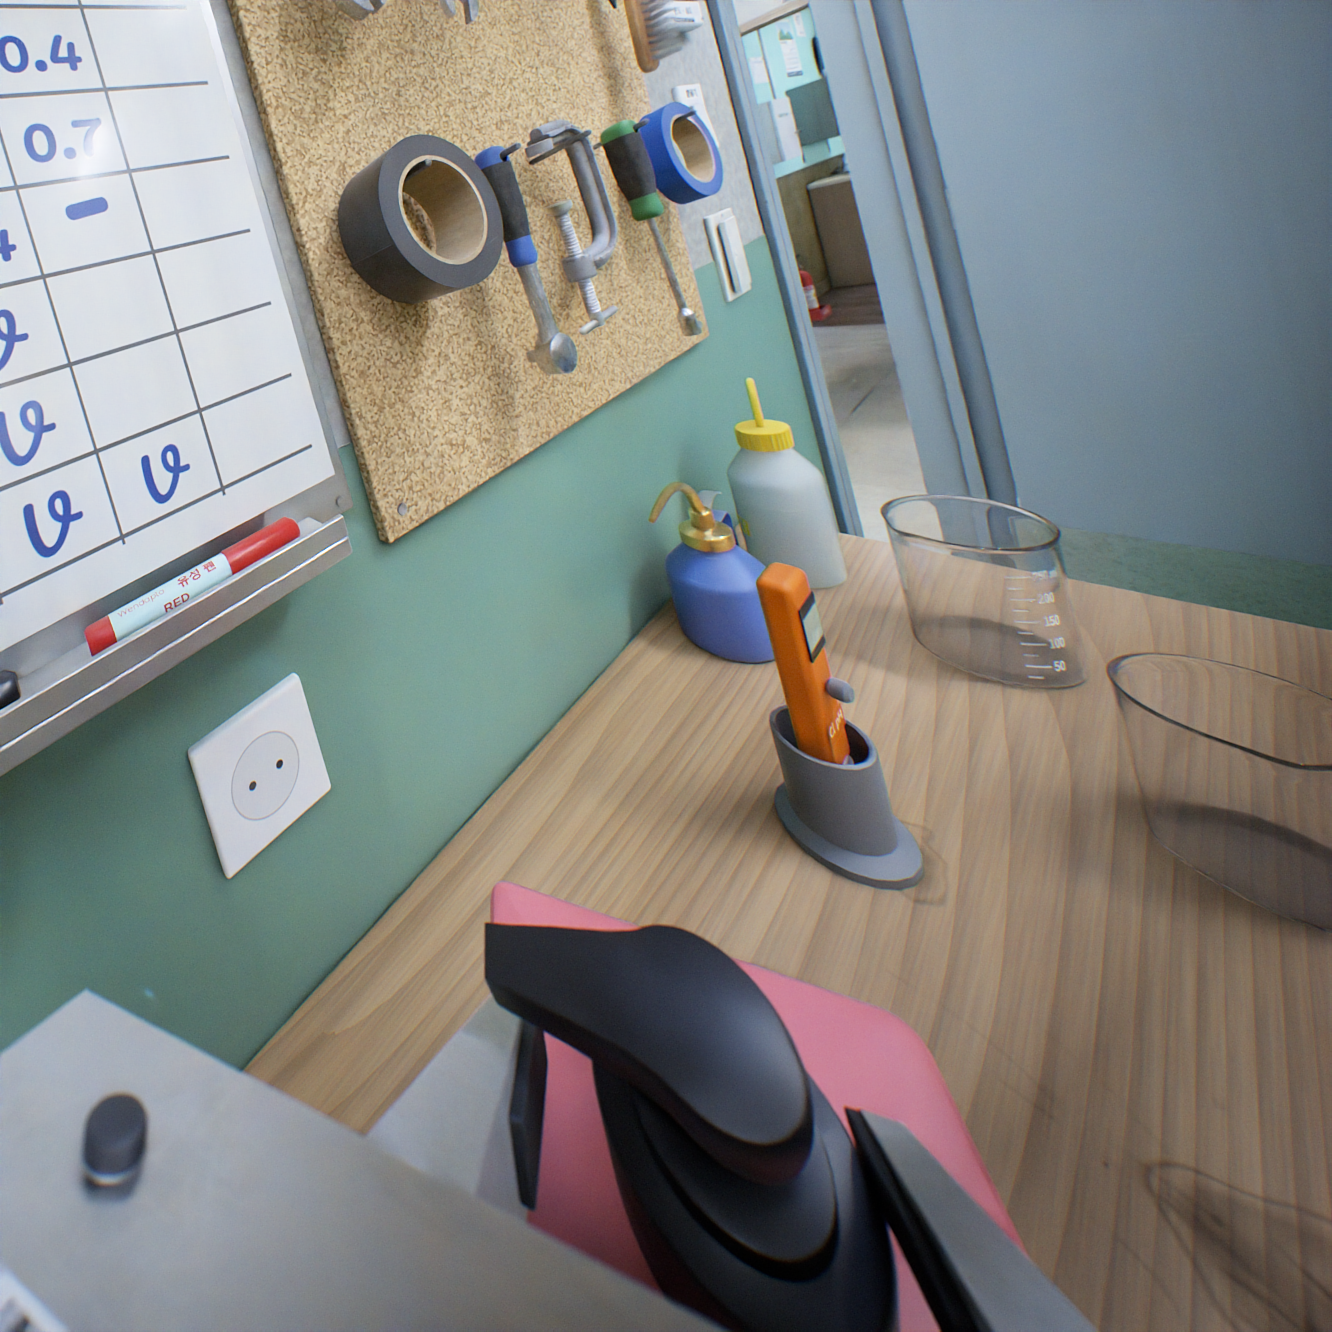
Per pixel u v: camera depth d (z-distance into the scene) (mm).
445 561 424
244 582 281
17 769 274
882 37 1263
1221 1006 240
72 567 285
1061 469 1182
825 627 476
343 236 371
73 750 287
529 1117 77
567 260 466
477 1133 67
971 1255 58
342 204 376
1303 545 977
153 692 310
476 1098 73
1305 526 971
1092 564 1179
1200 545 1064
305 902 340
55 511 283
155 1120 51
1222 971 249
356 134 409
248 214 357
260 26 377
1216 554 1052
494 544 451
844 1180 73
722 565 471
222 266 344
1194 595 1084
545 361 417
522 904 128
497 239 373
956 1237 60
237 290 347
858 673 429
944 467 1360
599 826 376
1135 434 1093
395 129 429
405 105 437
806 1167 72
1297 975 242
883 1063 95
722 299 688
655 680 473
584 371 515
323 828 351
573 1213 89
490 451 443
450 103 463
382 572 394
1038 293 1147
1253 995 241
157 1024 293
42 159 298
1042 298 1144
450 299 439
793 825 340
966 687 397
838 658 445
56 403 289
